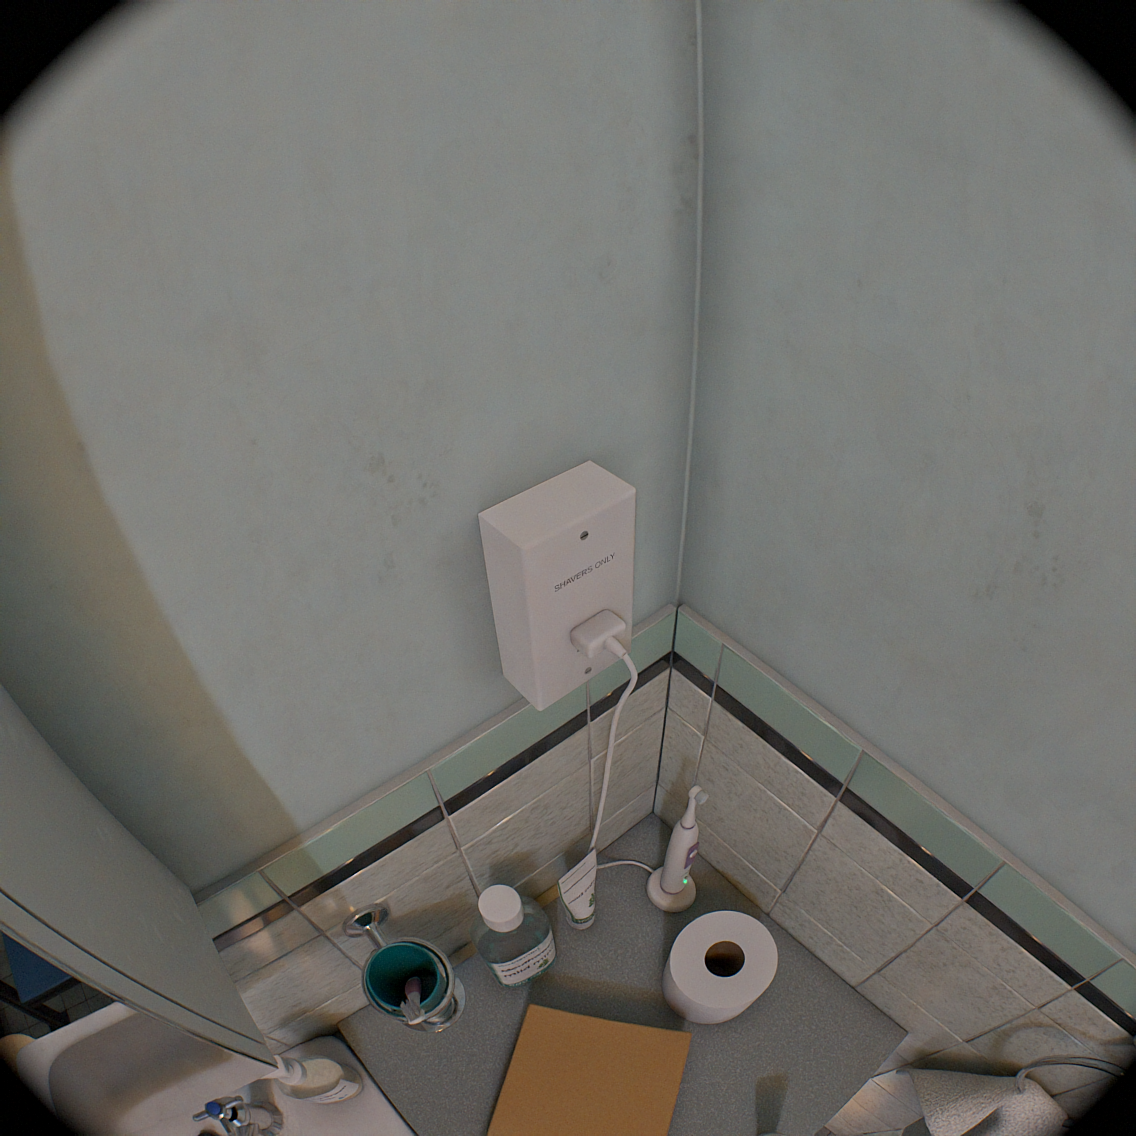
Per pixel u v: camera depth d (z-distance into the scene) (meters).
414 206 0.266
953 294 0.273
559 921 0.728
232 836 0.392
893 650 0.420
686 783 0.731
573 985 0.666
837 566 0.431
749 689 0.560
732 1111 0.532
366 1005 0.644
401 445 0.336
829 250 0.319
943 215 0.252
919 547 0.368
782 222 0.333
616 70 0.279
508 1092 0.514
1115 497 0.243
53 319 0.184
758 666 0.540
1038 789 0.349
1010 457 0.290
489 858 0.621
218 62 0.167
